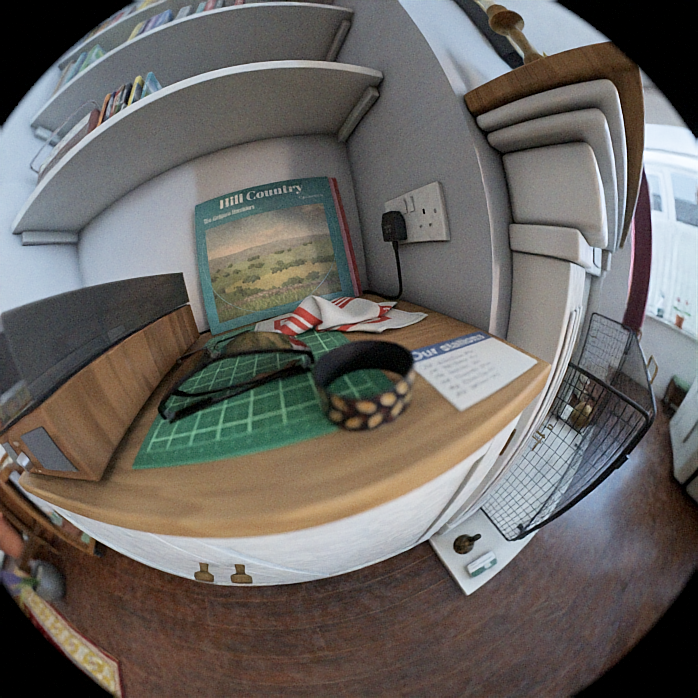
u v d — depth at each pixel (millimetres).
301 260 381
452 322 238
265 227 342
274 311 389
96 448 57
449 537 453
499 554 306
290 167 321
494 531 399
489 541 372
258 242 346
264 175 312
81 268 174
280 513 69
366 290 500
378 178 287
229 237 325
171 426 120
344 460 95
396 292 390
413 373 112
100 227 167
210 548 98
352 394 139
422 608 239
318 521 76
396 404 104
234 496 75
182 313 278
